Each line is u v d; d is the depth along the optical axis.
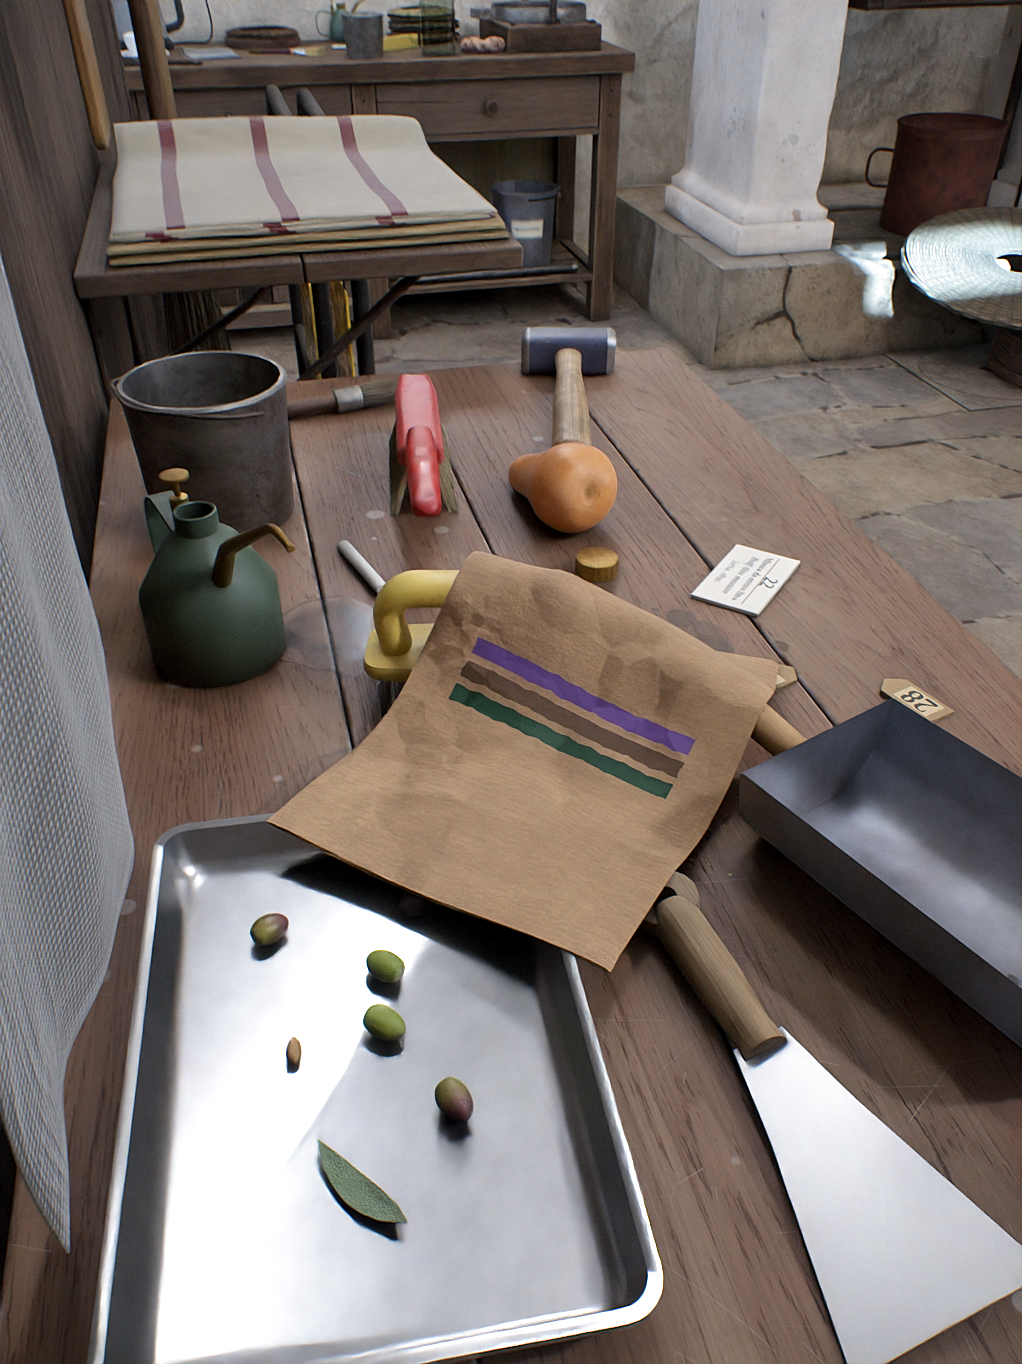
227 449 0.787
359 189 1.187
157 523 0.738
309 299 1.918
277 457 0.824
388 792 0.567
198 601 0.653
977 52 4.226
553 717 0.614
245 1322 0.381
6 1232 0.447
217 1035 0.476
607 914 0.501
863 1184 0.413
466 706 0.620
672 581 0.789
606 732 0.608
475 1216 0.411
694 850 0.569
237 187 1.195
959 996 0.477
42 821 0.237
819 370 3.493
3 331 0.251
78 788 0.253
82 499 0.894
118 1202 0.392
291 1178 0.423
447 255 1.085
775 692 0.680
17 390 0.250
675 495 0.900
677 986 0.499
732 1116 0.446
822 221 3.426
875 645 0.722
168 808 0.596
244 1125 0.441
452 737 0.611
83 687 0.275
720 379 3.423
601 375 1.120
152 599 0.662
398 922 0.527
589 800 0.575
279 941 0.518
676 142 4.145
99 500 0.898
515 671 0.621
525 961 0.508
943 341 3.635
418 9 3.624
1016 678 0.691
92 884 0.264
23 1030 0.220
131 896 0.544
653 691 0.609
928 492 2.786
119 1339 0.364
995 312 3.209
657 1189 0.422
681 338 3.690
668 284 3.733
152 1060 0.451
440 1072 0.461
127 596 0.774
